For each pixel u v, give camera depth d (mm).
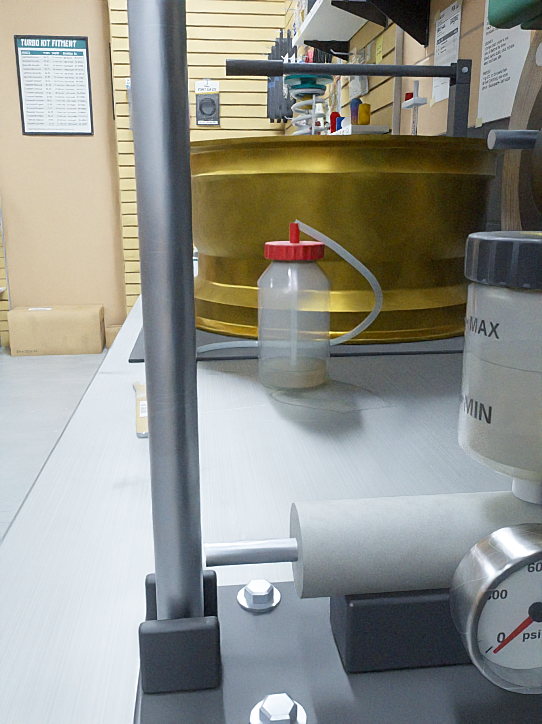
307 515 217
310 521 215
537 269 187
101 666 241
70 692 229
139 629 209
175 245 189
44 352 4560
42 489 388
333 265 763
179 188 186
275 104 3727
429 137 705
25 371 4149
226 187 778
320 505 223
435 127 1678
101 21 4397
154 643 209
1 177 4562
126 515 356
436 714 206
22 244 4685
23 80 4427
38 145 4539
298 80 1600
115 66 4092
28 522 348
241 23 4113
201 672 213
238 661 229
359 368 660
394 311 760
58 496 378
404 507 222
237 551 219
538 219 420
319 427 491
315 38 2448
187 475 207
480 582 183
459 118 1317
